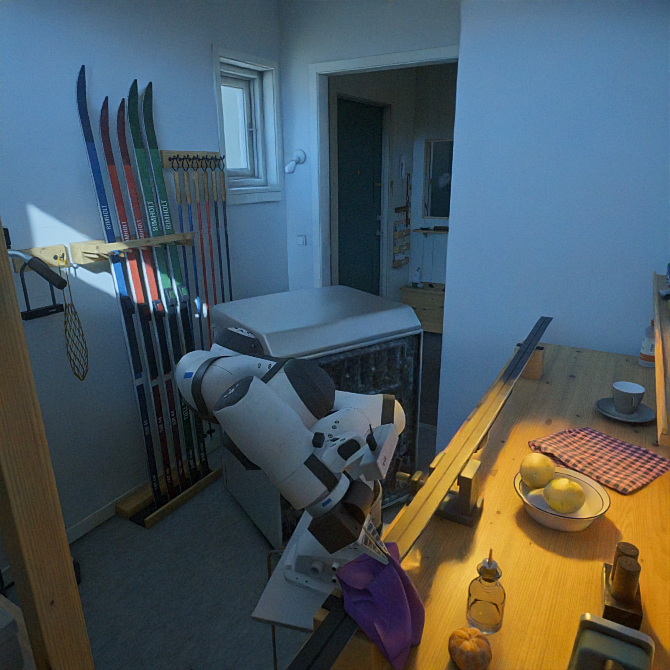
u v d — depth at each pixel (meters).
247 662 1.685
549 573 0.882
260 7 2.771
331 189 3.655
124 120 2.115
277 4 2.886
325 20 2.777
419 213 4.973
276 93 2.974
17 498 0.420
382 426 0.678
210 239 2.628
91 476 2.286
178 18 2.323
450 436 2.451
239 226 2.889
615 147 1.799
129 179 2.165
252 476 2.203
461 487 0.987
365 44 2.703
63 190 1.982
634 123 1.752
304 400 0.745
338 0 2.711
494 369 2.248
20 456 0.417
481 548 0.942
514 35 1.862
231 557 2.145
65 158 1.970
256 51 2.796
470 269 2.181
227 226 2.805
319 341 1.956
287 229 3.278
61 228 1.998
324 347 1.954
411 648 0.747
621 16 1.691
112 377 2.305
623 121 1.767
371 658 0.641
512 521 1.012
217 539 2.250
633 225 1.836
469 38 1.940
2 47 1.725
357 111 3.959
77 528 2.254
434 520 1.018
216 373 0.908
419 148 4.801
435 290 4.758
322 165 3.059
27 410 0.417
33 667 0.507
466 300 2.227
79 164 2.022
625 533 0.975
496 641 0.756
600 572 0.882
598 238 1.903
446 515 1.016
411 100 4.635
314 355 1.939
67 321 2.011
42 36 1.831
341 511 0.655
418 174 4.873
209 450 2.940
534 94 1.881
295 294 2.474
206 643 1.755
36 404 0.423
